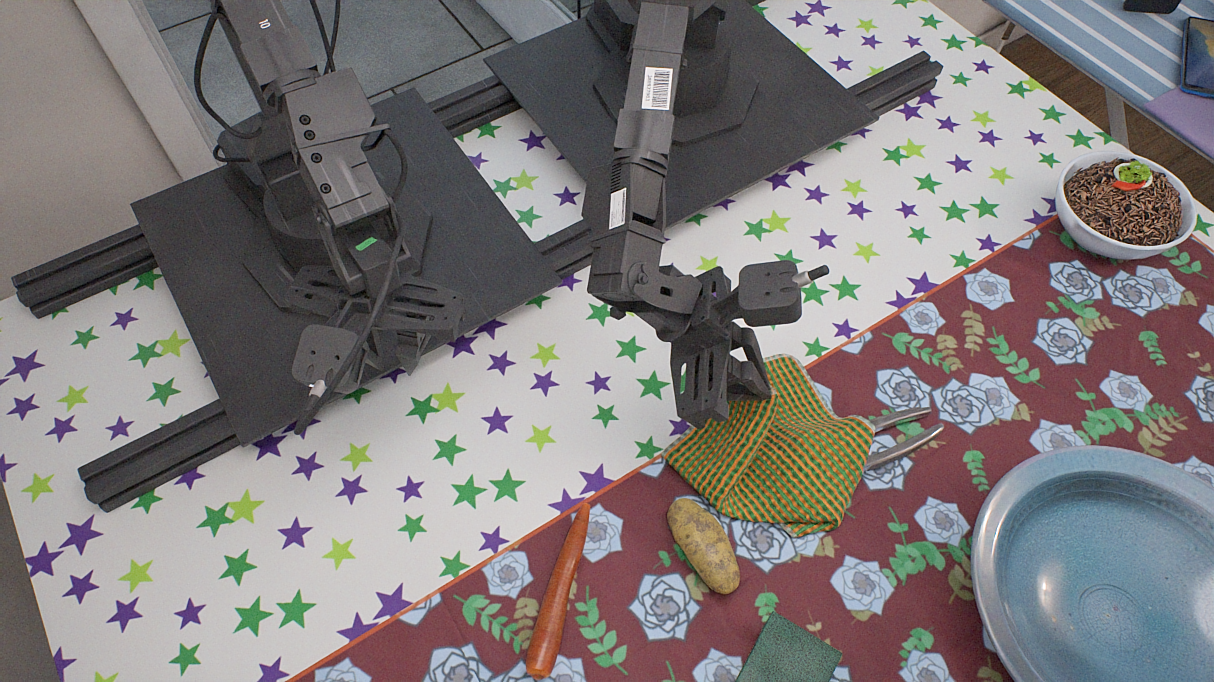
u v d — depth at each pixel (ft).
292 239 2.953
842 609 2.670
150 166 4.098
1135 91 3.766
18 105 3.552
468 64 8.233
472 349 3.182
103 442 2.982
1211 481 2.897
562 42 3.872
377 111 3.637
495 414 3.037
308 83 2.102
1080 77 8.111
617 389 3.090
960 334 3.211
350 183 2.105
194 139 4.071
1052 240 3.449
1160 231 3.196
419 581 2.721
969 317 3.251
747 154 3.501
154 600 2.692
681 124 3.553
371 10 8.663
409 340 2.455
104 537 2.801
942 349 3.176
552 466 2.930
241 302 3.112
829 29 4.148
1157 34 3.955
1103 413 3.033
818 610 2.668
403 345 2.473
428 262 3.208
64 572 2.740
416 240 3.227
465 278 3.169
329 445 2.974
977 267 3.377
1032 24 4.028
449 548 2.778
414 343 2.461
